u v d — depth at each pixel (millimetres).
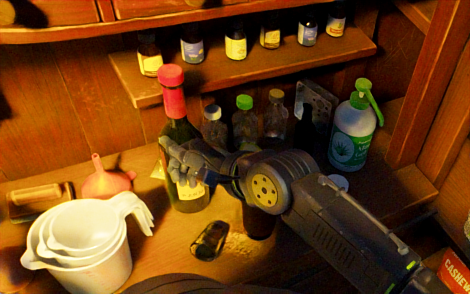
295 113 1102
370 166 1067
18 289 691
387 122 1313
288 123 1083
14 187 816
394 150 1042
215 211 891
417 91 906
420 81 889
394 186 1048
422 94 898
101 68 764
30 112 750
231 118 1030
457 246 1109
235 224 884
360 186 1022
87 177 846
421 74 879
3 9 395
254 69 815
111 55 749
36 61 699
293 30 914
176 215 865
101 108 819
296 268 972
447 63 865
